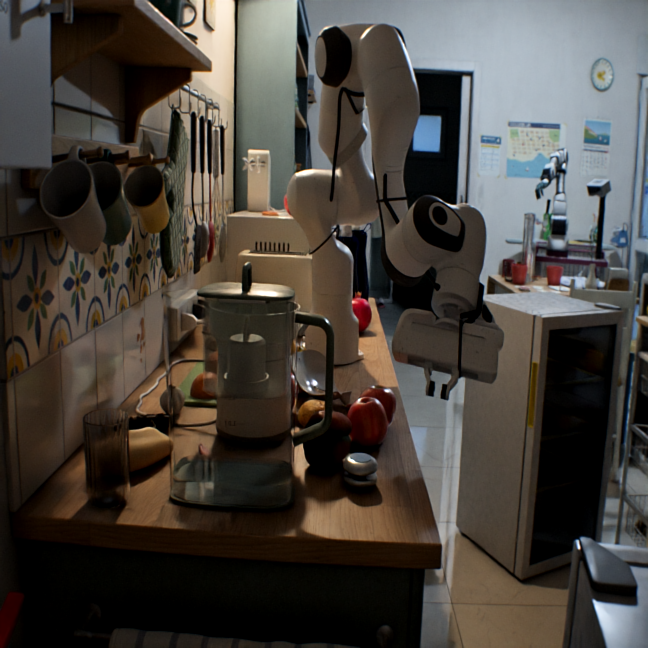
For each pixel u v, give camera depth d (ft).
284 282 6.184
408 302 27.539
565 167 14.907
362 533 2.794
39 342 2.991
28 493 2.907
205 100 5.939
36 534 2.788
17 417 2.793
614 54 19.364
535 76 19.560
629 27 19.226
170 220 4.575
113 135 3.923
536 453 7.917
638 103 19.639
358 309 6.427
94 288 3.685
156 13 2.912
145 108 4.123
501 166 19.991
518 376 8.075
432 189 29.498
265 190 7.676
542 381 7.785
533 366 7.815
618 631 2.132
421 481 3.312
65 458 3.331
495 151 19.928
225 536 2.753
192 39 3.890
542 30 19.353
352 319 5.464
